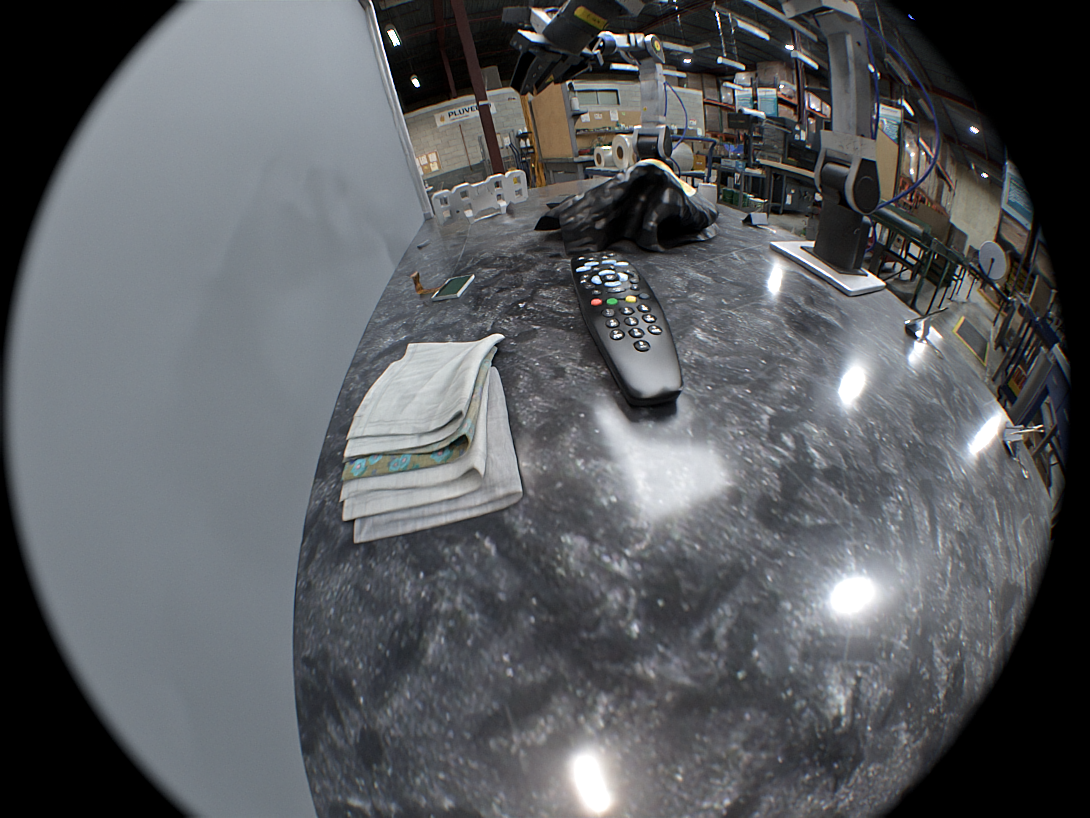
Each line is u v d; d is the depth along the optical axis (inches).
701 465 5.59
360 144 14.64
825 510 4.07
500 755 2.61
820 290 9.30
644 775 2.01
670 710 2.75
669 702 2.85
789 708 1.98
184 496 2.82
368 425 7.36
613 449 6.31
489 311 11.56
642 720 2.75
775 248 12.40
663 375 6.62
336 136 10.82
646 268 12.09
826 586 3.14
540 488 6.02
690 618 3.73
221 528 3.52
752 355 7.38
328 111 9.41
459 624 4.35
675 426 6.37
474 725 3.03
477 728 2.98
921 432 3.87
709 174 50.73
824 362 6.58
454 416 6.73
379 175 18.69
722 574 4.06
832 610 2.79
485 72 222.72
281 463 6.04
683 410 6.62
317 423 8.13
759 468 5.17
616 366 7.02
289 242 7.51
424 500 6.02
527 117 106.54
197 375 3.69
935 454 3.26
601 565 4.73
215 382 4.23
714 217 13.53
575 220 13.04
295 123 6.67
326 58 7.51
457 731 2.94
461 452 6.32
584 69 10.46
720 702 2.58
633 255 13.33
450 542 5.50
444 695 3.43
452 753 2.63
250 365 5.51
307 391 7.95
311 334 8.66
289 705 2.74
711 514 4.86
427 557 5.33
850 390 5.67
